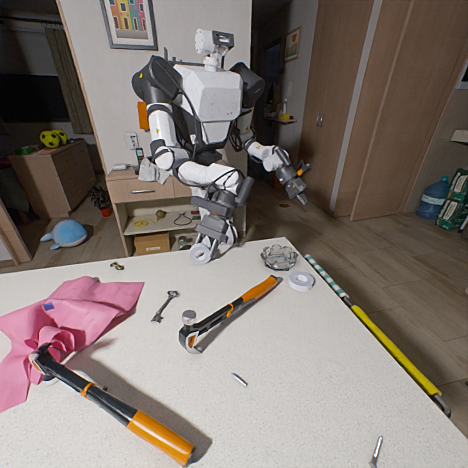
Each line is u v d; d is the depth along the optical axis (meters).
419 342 1.405
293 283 0.696
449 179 2.943
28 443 0.390
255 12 3.568
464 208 2.517
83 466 0.363
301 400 0.438
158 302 0.659
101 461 0.368
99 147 1.805
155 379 0.474
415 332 1.465
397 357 0.554
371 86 2.259
